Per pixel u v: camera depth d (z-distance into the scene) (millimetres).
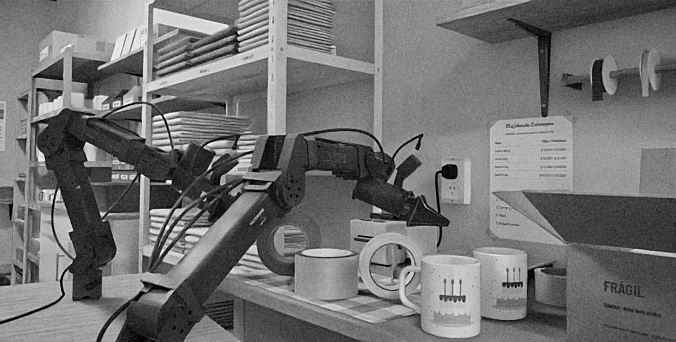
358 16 1686
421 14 1486
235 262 722
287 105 1969
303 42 1410
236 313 1028
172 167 1088
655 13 1031
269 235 1043
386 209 1039
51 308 1056
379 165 1083
